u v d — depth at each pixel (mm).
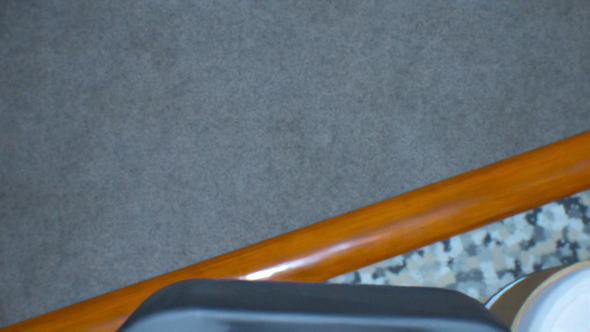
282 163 1487
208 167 1491
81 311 381
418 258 384
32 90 1527
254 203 1477
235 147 1495
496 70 1503
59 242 1477
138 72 1526
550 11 1519
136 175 1493
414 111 1495
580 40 1508
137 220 1479
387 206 385
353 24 1527
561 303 271
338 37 1524
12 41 1545
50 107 1520
